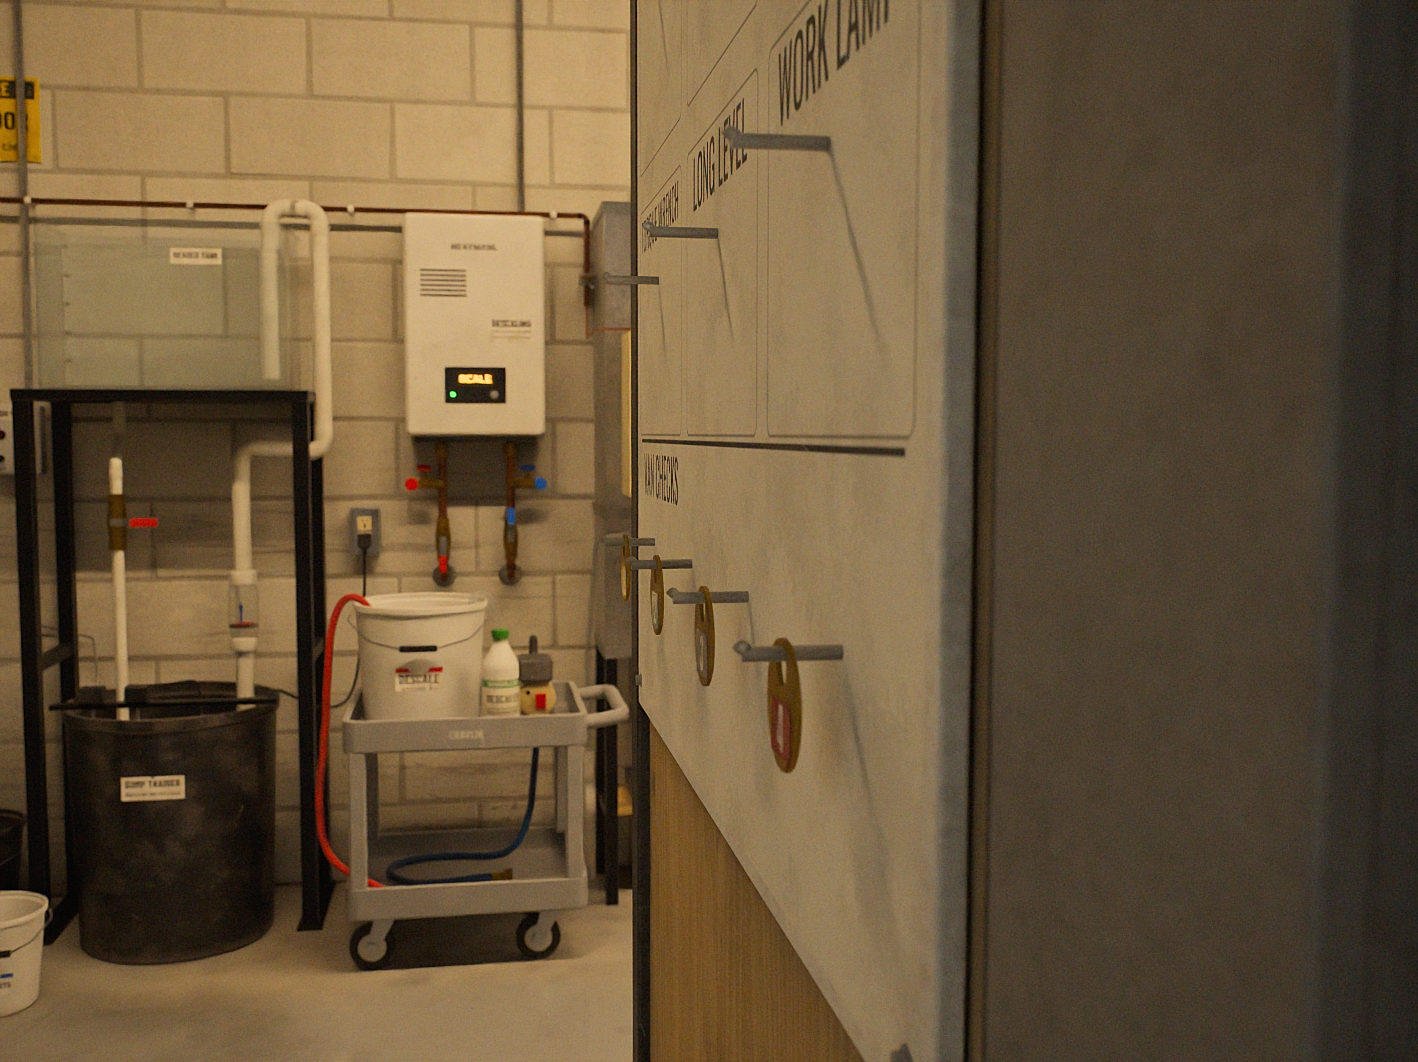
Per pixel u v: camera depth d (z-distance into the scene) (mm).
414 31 3458
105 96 3349
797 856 491
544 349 3419
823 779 453
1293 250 179
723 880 701
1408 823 179
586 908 3388
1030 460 264
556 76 3525
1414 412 175
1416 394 175
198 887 3033
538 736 2965
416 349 3354
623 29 3546
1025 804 268
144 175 3378
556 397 3584
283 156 3427
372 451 3515
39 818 3129
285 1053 2595
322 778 3051
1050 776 257
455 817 3620
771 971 590
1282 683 183
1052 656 255
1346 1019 179
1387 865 179
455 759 3609
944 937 347
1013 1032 276
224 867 3068
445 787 3610
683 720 753
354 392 3497
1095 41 235
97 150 3354
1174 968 212
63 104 3334
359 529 3477
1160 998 216
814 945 468
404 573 3553
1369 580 175
